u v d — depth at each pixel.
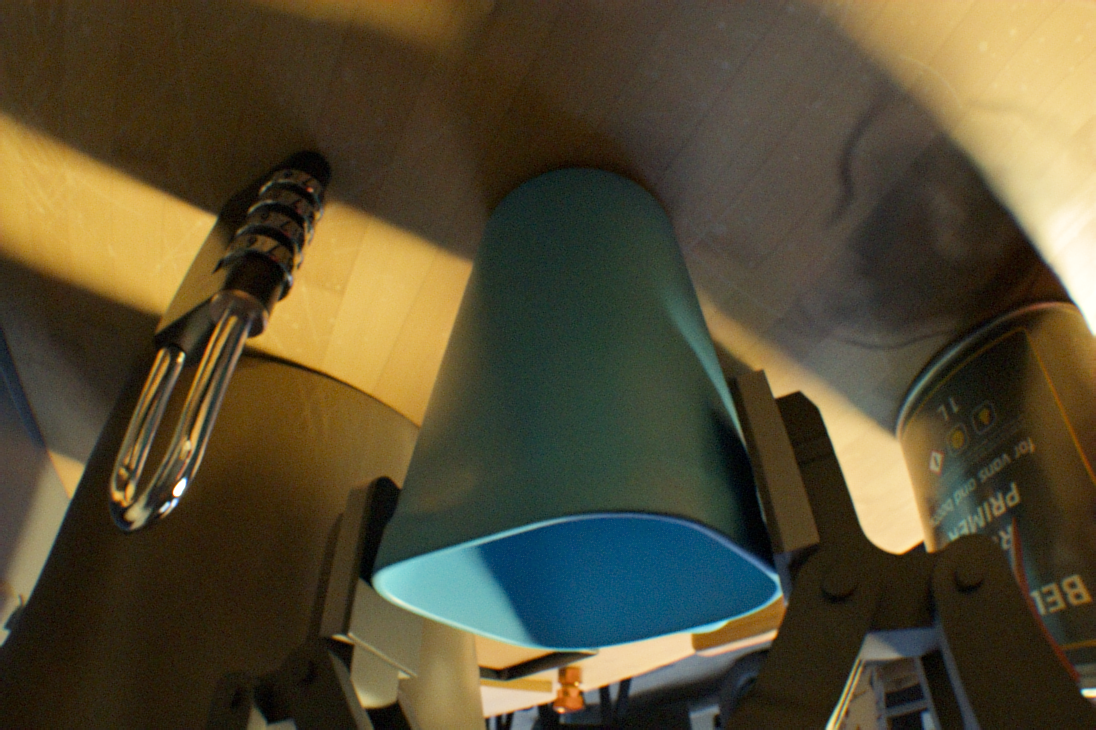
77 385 0.236
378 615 0.106
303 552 0.169
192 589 0.147
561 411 0.093
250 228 0.129
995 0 0.105
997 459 0.163
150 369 0.212
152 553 0.152
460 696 0.180
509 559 0.138
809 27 0.123
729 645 0.327
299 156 0.150
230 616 0.145
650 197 0.153
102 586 0.142
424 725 0.156
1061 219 0.152
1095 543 0.122
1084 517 0.128
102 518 0.161
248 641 0.142
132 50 0.124
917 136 0.140
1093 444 0.137
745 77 0.135
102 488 0.172
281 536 0.169
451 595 0.121
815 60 0.129
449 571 0.123
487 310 0.125
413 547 0.093
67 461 0.299
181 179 0.157
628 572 0.137
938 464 0.192
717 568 0.123
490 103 0.143
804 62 0.130
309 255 0.179
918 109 0.134
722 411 0.113
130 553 0.151
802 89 0.135
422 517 0.096
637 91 0.139
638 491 0.080
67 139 0.142
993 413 0.171
